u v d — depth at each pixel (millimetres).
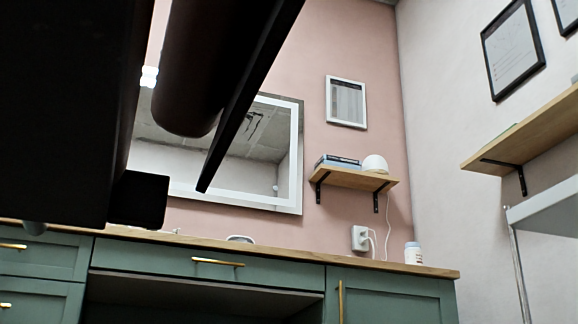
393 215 2626
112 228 1658
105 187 483
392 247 2544
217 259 1746
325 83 2847
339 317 1755
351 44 3041
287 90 2748
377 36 3138
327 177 2504
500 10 2270
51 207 530
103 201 512
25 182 477
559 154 1815
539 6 2042
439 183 2481
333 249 2438
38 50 310
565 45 1877
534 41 2000
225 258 1756
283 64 2815
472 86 2367
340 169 2445
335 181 2542
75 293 1563
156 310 2033
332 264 1877
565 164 1782
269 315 2124
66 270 1583
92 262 1616
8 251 1561
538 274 1810
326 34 3011
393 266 1924
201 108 626
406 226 2622
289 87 2761
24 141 409
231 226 2325
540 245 1824
